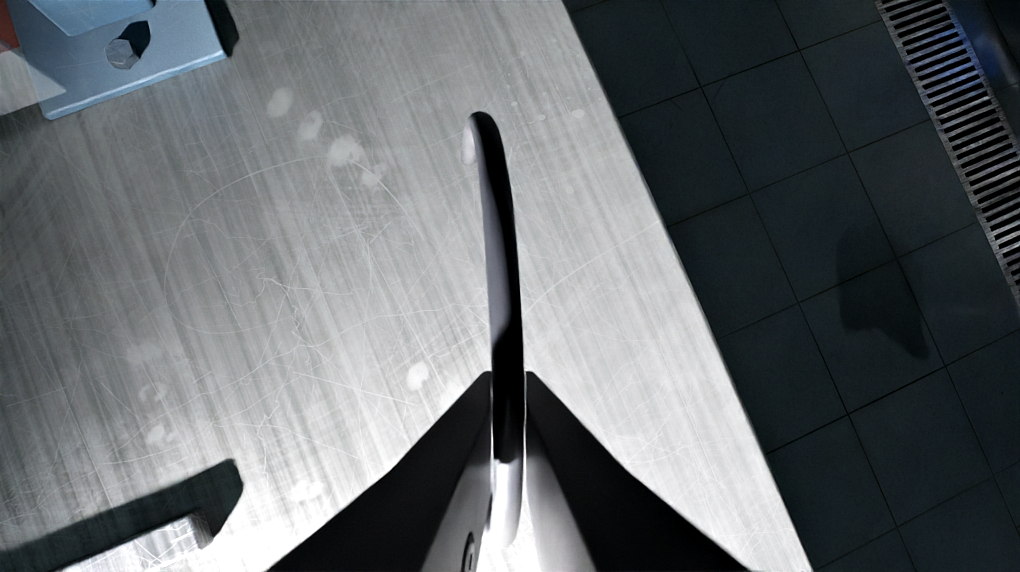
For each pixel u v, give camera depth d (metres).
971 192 1.204
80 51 0.279
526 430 0.113
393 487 0.085
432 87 0.298
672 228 1.139
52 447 0.264
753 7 1.205
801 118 1.188
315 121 0.291
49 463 0.263
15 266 0.271
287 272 0.282
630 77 1.165
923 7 1.309
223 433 0.271
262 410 0.274
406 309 0.285
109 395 0.269
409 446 0.278
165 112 0.285
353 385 0.279
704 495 0.288
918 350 1.155
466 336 0.286
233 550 0.266
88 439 0.266
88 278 0.274
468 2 0.305
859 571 1.098
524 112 0.301
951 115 1.229
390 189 0.291
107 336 0.272
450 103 0.298
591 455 0.093
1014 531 1.133
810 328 1.142
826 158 1.183
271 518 0.269
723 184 1.157
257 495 0.270
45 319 0.270
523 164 0.298
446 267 0.289
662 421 0.290
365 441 0.277
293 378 0.277
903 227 1.181
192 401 0.272
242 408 0.273
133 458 0.267
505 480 0.121
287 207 0.285
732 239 1.147
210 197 0.283
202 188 0.283
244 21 0.293
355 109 0.293
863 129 1.197
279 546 0.268
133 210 0.279
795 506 1.101
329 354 0.279
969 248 1.190
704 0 1.197
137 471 0.266
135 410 0.269
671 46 1.180
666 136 1.158
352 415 0.277
